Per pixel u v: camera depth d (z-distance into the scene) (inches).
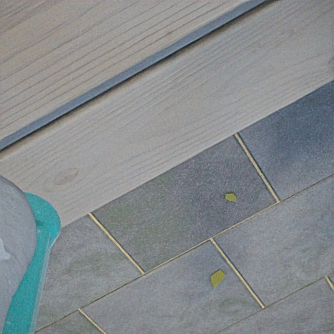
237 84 41.62
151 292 79.34
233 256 79.11
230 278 80.96
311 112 70.02
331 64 42.33
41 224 2.55
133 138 42.13
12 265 2.31
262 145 70.98
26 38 22.34
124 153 42.60
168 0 22.70
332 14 40.38
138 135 42.09
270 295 84.28
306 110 69.73
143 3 22.57
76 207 44.10
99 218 71.65
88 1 22.11
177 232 75.15
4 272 2.28
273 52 40.93
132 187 44.21
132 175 43.68
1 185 2.51
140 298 79.49
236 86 41.69
